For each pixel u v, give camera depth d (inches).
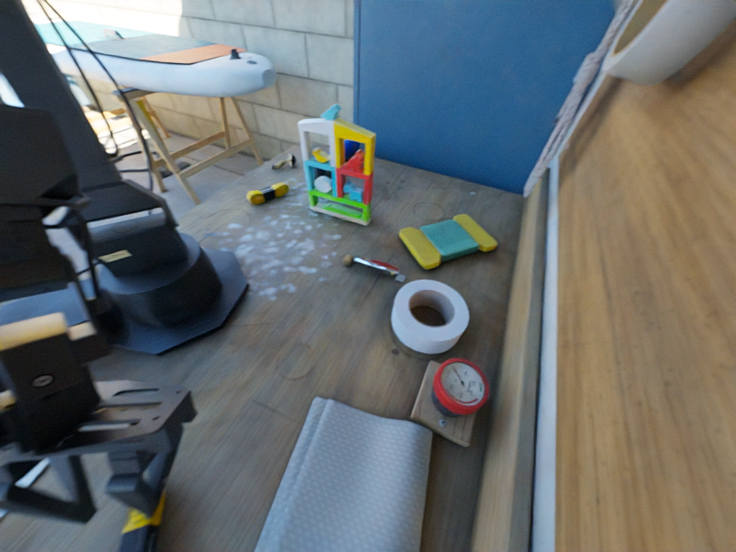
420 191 26.85
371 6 24.01
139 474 7.21
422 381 14.32
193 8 74.25
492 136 26.57
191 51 62.89
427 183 27.93
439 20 22.65
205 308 16.27
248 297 17.52
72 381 6.37
